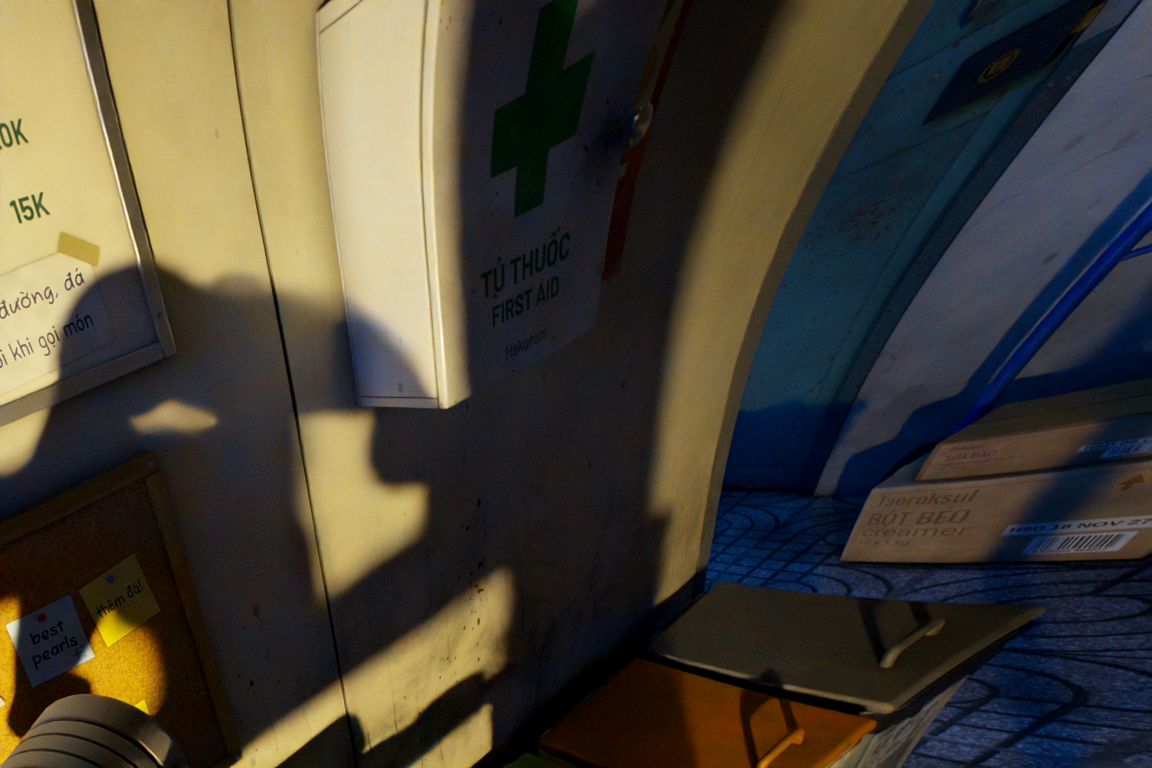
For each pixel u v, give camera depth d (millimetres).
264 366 809
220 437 807
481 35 666
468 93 678
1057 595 2153
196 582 856
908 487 2291
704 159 1129
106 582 771
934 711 1432
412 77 663
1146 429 2116
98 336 679
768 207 1269
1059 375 2463
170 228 694
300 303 808
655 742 1272
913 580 2314
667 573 1587
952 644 1298
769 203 1265
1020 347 2311
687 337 1295
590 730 1338
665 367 1291
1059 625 2068
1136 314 2390
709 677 1398
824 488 2803
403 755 1231
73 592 754
